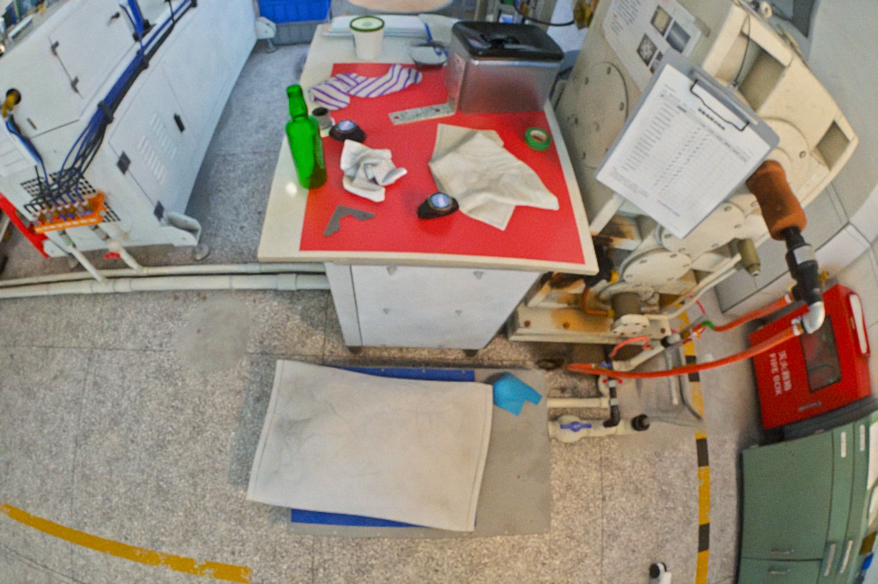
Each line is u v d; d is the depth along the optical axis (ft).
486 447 3.841
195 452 4.146
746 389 4.483
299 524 3.651
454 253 2.272
